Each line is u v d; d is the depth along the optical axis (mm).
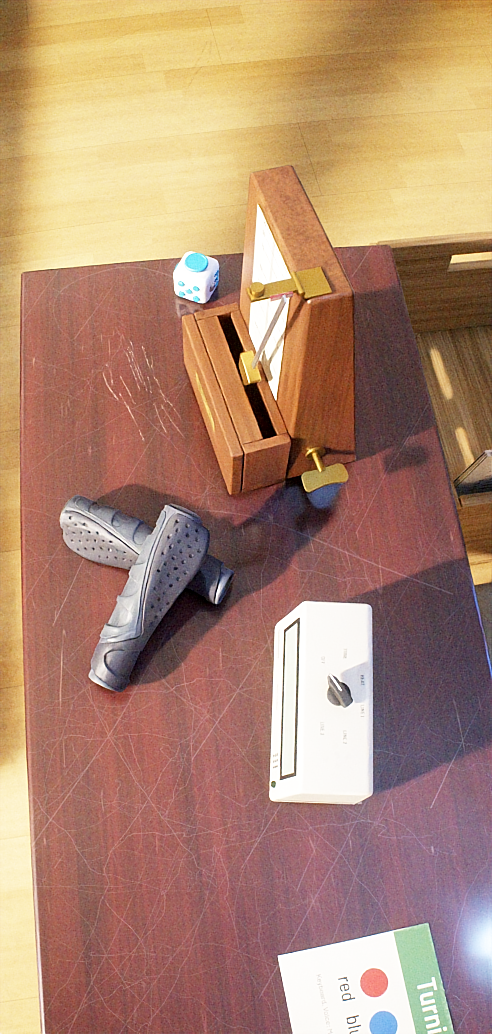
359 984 538
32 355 734
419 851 575
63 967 541
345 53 1625
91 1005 531
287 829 581
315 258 502
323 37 1645
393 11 1689
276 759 577
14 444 1252
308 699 548
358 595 651
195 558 603
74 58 1608
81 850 572
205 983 538
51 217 1432
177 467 692
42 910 555
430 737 608
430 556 665
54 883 563
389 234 1427
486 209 1458
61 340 741
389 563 662
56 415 710
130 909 557
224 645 634
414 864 571
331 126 1535
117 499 680
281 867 570
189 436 704
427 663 630
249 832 579
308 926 554
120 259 1395
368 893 563
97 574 654
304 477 644
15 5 1682
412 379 730
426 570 660
